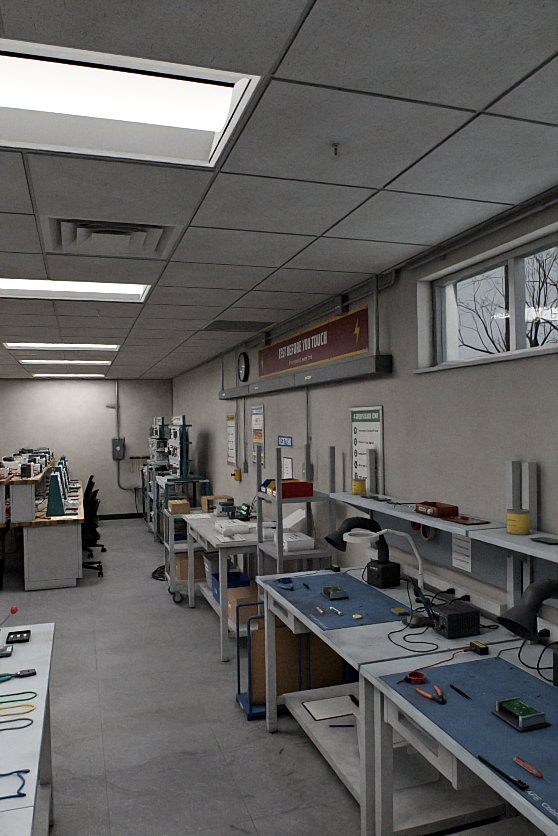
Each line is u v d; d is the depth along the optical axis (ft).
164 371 33.790
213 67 4.869
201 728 11.972
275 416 19.009
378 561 11.065
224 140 6.181
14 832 4.444
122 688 13.845
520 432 8.461
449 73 4.965
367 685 7.706
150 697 13.372
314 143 6.221
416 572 10.532
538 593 6.218
